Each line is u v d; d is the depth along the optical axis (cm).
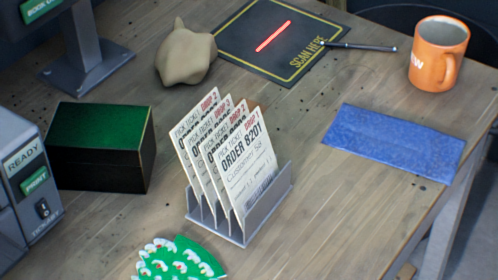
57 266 96.8
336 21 133.0
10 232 93.0
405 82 121.0
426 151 109.6
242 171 95.8
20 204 92.3
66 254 98.1
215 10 136.2
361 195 104.2
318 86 120.7
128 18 134.9
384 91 119.5
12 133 88.1
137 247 98.6
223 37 129.9
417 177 106.4
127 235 100.1
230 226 97.5
